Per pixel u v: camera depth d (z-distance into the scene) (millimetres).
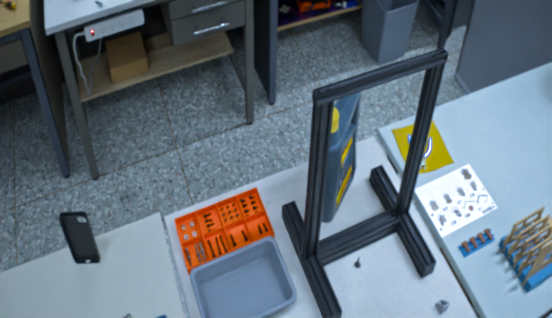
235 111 2767
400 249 1340
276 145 2628
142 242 1313
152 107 2776
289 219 1336
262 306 1235
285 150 2610
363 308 1239
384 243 1351
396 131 1562
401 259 1322
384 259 1322
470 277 1266
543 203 1408
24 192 2414
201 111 2763
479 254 1307
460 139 1551
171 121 2715
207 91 2856
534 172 1478
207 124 2707
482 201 1410
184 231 1357
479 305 1221
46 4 1990
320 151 1055
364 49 3107
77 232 1207
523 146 1541
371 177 1450
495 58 2569
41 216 2333
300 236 1306
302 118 2746
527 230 1234
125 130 2672
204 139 2644
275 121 2728
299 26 3226
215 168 2532
